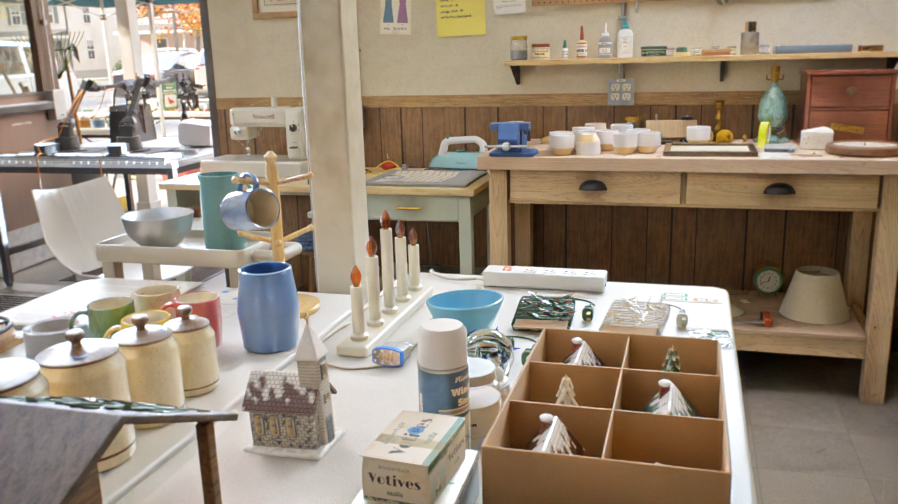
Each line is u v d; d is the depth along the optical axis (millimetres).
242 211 1590
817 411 2875
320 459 1072
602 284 1795
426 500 854
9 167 4568
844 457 2554
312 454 1073
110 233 3289
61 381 1036
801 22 3213
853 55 3036
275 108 3543
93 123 6577
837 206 2808
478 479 1037
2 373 935
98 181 3278
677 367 1142
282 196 4028
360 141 1902
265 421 1095
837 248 3371
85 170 4442
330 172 1860
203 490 831
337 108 1818
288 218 4047
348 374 1387
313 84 1821
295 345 1522
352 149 1858
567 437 961
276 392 1090
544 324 1565
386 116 3780
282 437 1093
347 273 1908
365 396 1267
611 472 854
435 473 866
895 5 3111
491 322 1558
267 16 3805
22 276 4994
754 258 3472
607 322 1548
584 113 3527
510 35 3538
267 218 1659
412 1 3622
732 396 1258
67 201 3170
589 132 3071
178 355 1226
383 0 3656
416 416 958
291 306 1491
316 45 1797
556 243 3697
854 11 3153
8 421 683
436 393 1000
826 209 2833
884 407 2891
